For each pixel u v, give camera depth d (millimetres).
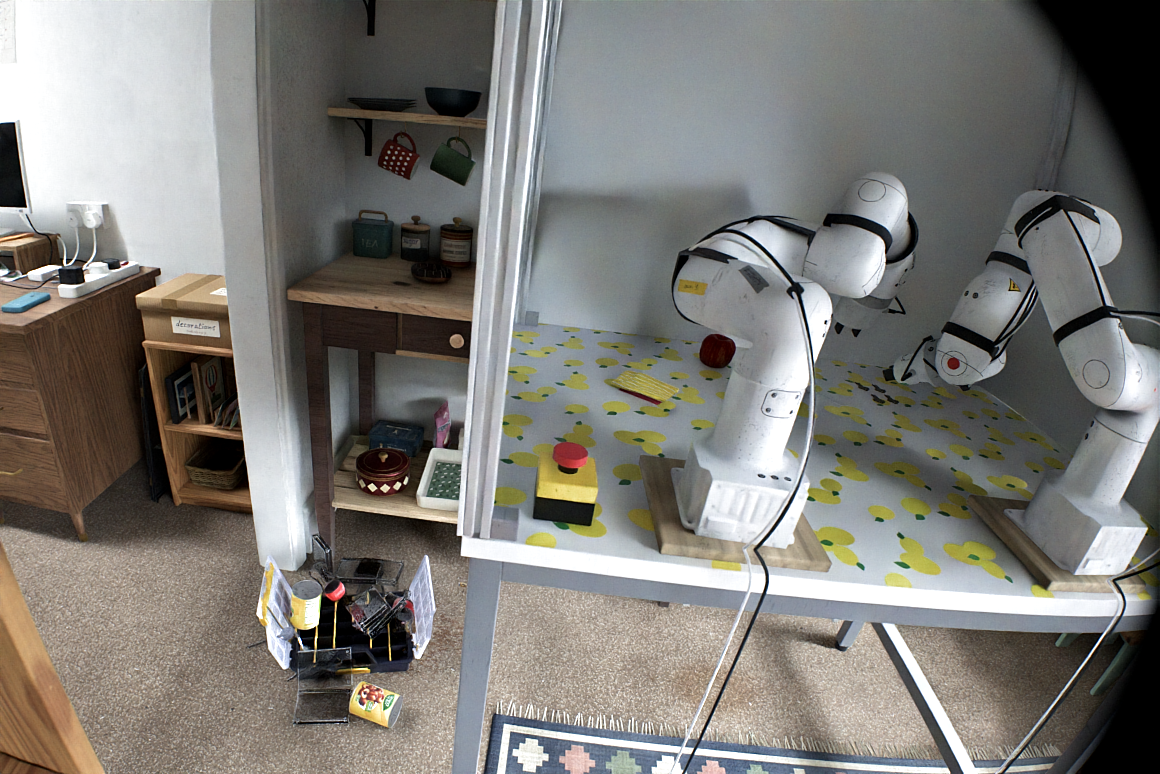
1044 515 683
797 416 1011
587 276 1280
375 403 2108
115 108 1716
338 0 1486
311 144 1485
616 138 1151
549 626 1664
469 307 1401
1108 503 629
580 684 1496
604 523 684
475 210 1776
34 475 1615
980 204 1129
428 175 1742
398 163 1561
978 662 1631
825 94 1074
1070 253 585
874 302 902
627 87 1107
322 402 1555
